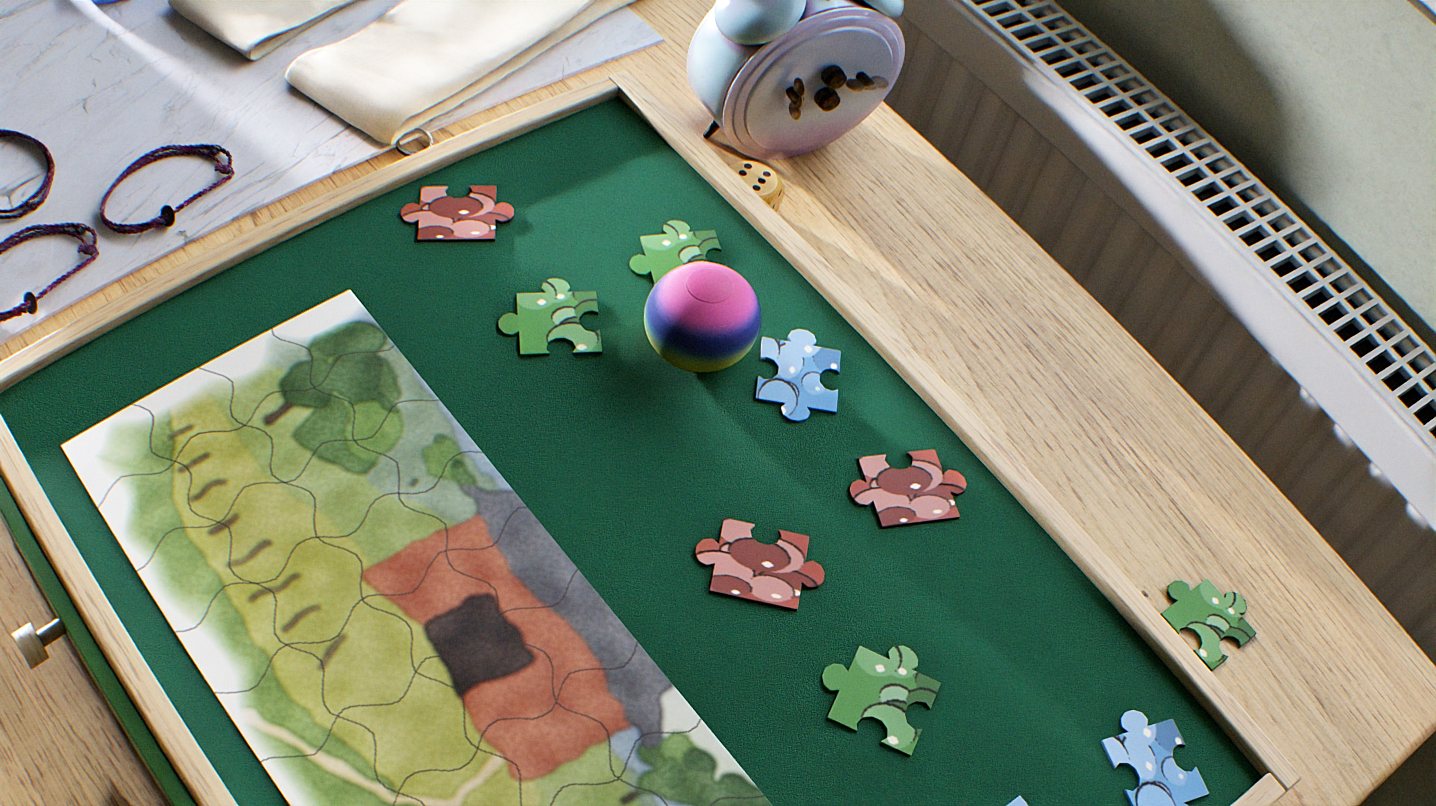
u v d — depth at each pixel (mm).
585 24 791
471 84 756
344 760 559
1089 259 969
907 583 645
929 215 795
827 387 677
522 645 594
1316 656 734
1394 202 851
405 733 569
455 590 597
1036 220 978
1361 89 815
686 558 627
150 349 612
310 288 641
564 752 580
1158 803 629
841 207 783
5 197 675
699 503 639
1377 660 743
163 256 682
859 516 653
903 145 814
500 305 658
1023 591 657
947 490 667
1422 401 843
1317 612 745
